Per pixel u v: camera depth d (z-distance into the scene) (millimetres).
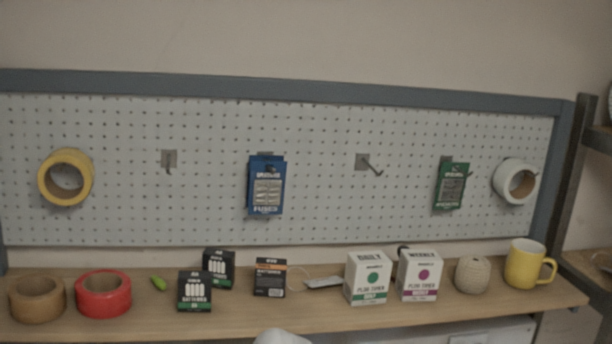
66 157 892
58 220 993
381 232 1184
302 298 1037
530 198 1181
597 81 1254
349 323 969
